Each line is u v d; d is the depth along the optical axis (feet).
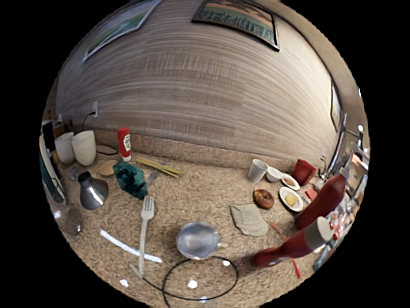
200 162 1.539
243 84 1.102
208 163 1.552
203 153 1.472
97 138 1.233
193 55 0.898
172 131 1.374
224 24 0.533
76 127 0.960
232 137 1.447
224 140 1.464
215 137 1.440
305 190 1.138
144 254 0.270
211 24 0.577
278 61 0.832
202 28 0.631
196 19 0.469
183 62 0.943
